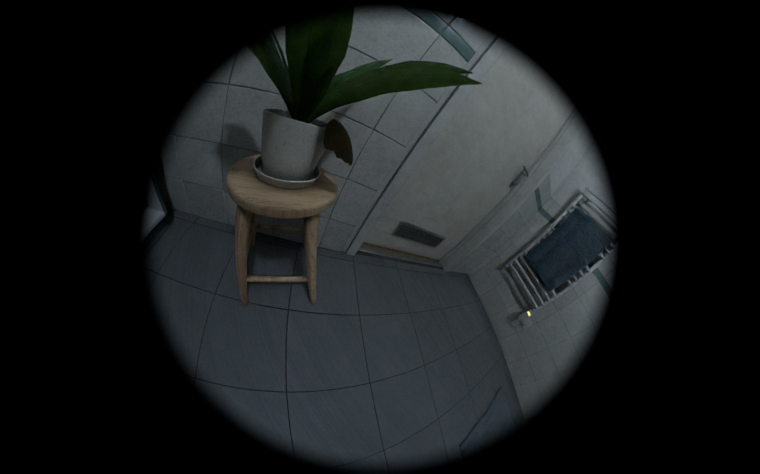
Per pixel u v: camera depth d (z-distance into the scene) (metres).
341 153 0.220
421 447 0.219
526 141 0.508
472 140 0.527
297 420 0.200
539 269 0.748
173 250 0.257
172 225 0.286
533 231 0.904
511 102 0.357
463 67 0.228
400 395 0.393
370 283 0.755
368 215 0.647
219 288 0.336
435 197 0.765
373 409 0.319
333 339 0.468
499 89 0.321
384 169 0.501
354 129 0.377
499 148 0.555
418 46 0.189
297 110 0.169
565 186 0.636
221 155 0.294
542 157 0.560
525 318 0.783
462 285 1.234
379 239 0.942
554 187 0.686
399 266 0.967
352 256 0.820
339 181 0.504
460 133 0.502
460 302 1.034
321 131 0.191
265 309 0.405
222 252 0.415
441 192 0.745
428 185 0.701
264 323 0.372
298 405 0.239
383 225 0.858
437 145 0.544
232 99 0.188
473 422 0.331
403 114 0.358
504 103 0.368
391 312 0.689
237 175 0.188
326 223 0.637
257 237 0.566
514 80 0.269
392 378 0.442
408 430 0.277
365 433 0.237
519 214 0.851
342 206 0.588
